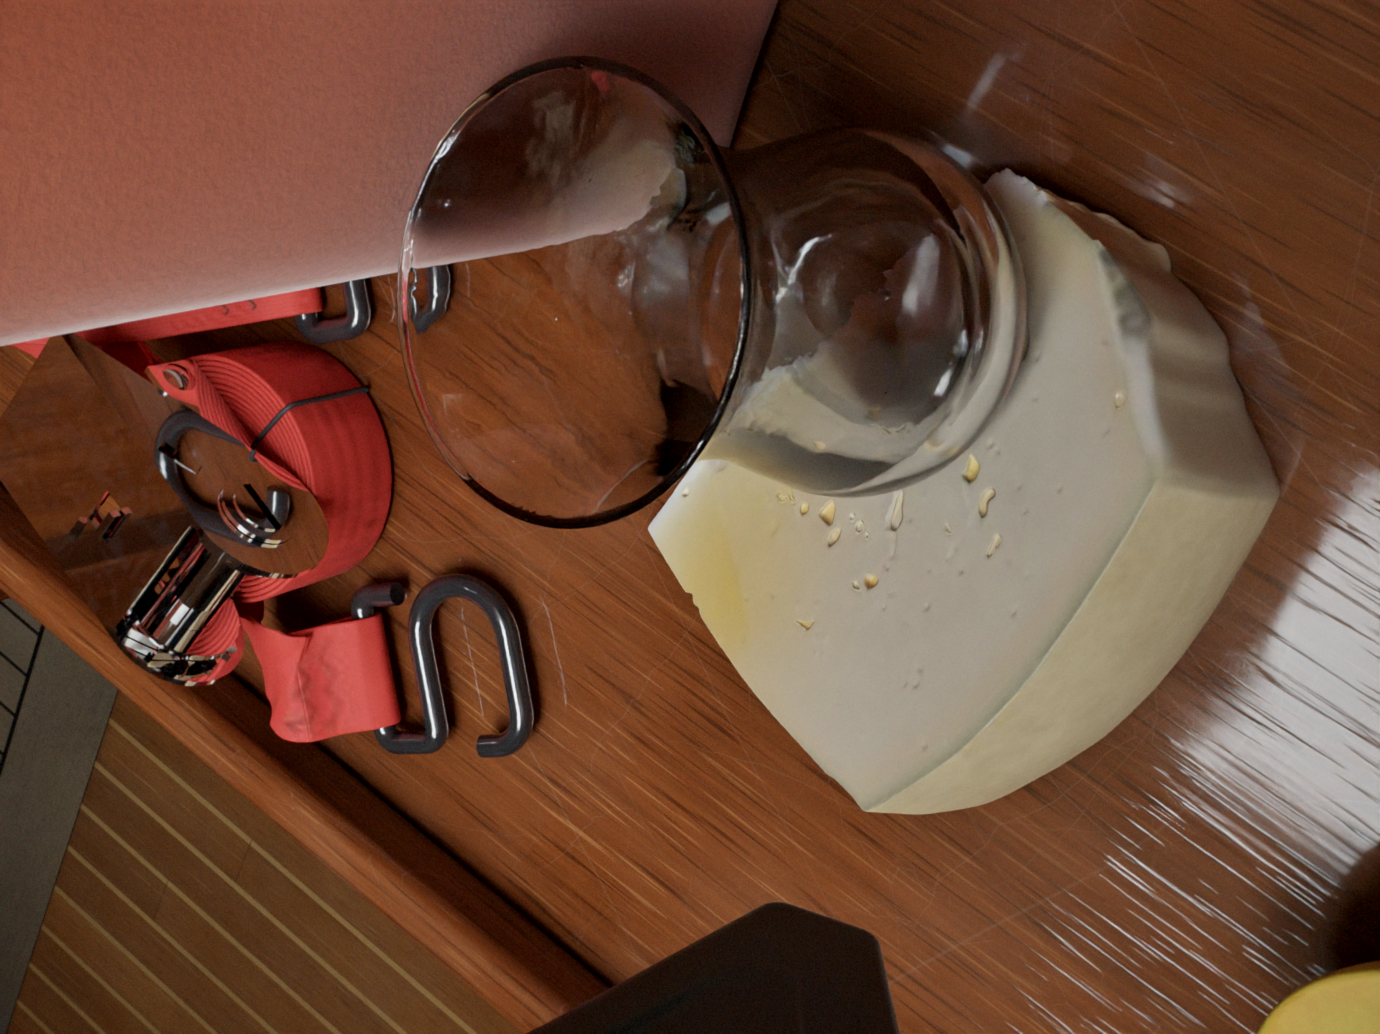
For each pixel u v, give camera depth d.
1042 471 0.306
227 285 0.251
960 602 0.315
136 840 1.871
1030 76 0.328
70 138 0.214
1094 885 0.357
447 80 0.264
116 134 0.219
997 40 0.330
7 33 0.202
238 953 1.833
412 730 0.436
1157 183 0.321
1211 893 0.346
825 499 0.347
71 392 0.384
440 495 0.416
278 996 1.818
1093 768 0.352
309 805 0.432
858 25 0.342
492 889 0.434
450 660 0.425
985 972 0.373
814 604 0.344
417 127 0.263
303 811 0.432
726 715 0.391
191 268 0.241
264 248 0.251
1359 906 0.332
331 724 0.426
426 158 0.269
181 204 0.233
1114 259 0.303
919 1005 0.383
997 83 0.332
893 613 0.328
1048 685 0.305
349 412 0.411
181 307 0.250
